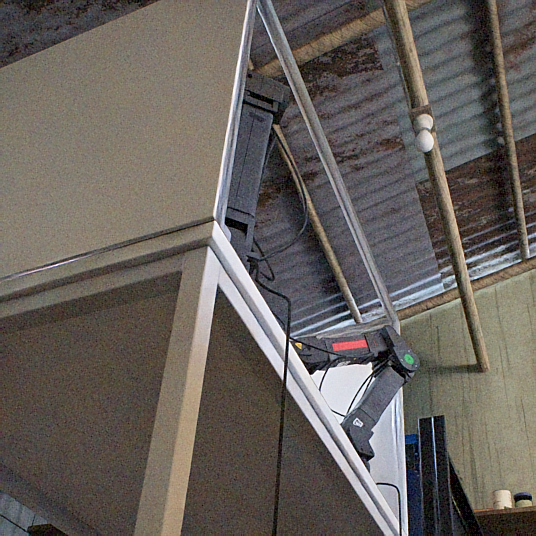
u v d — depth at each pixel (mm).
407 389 3693
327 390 1773
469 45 2899
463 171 3387
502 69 2944
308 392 1031
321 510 1350
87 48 1198
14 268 912
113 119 1023
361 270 3739
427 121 2394
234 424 1118
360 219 3489
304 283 3743
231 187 1000
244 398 1056
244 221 988
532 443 3273
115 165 951
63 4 2550
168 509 629
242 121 1033
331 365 1479
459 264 2977
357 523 1386
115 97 1058
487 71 3001
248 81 1045
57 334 961
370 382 1601
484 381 3545
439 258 3786
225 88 944
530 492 3153
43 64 1236
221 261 825
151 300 890
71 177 981
